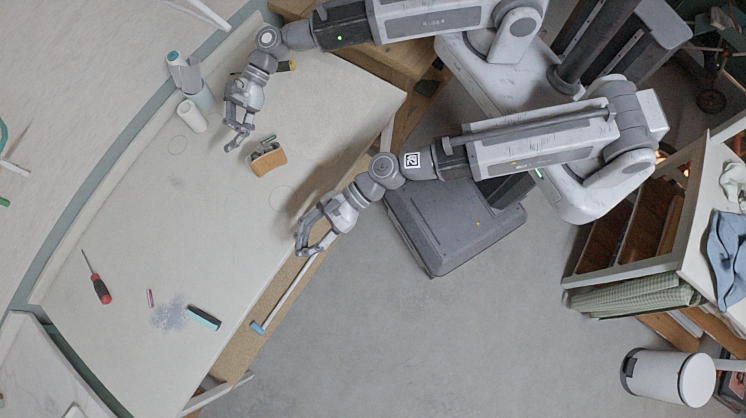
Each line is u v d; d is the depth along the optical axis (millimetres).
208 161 920
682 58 1931
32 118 568
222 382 1255
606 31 519
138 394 742
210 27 906
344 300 1646
